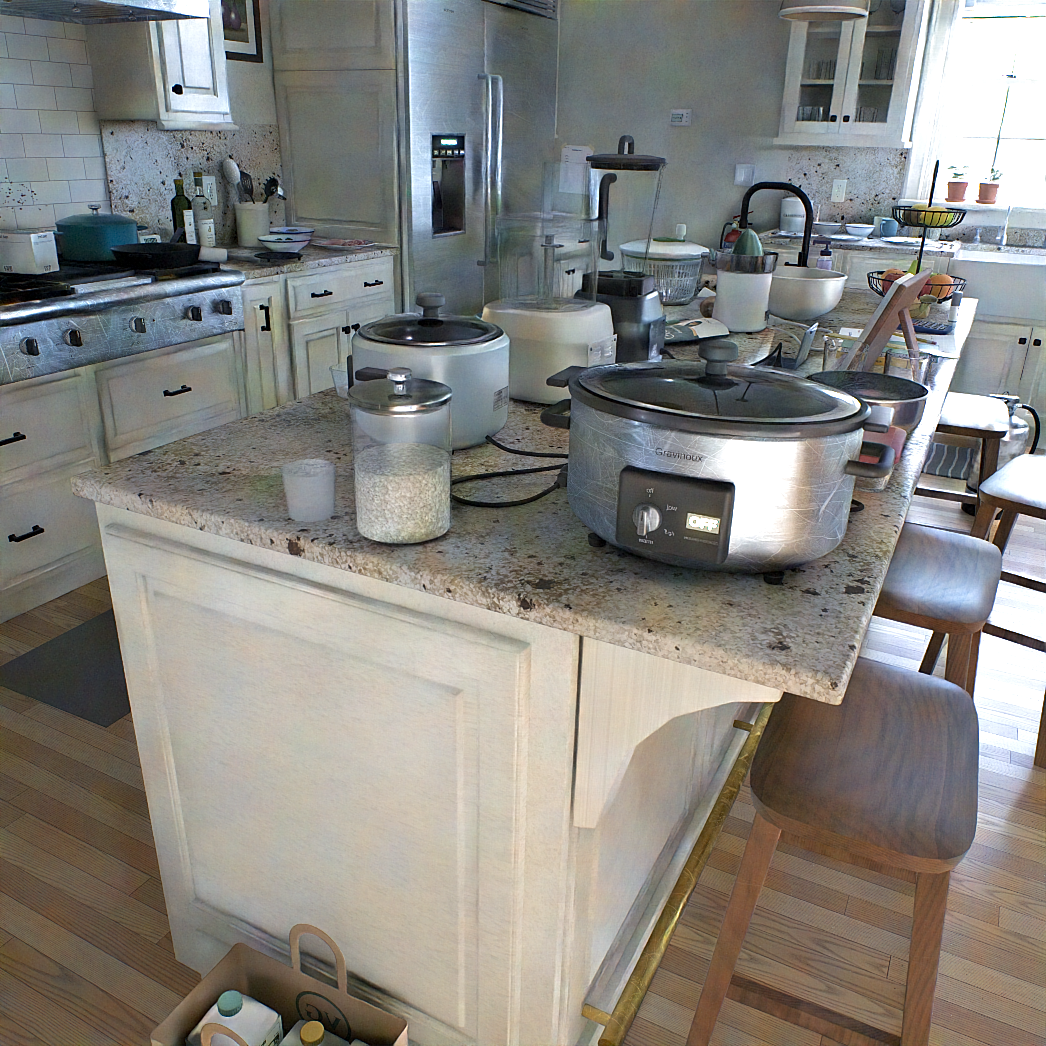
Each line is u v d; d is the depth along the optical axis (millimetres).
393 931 1259
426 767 1114
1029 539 3464
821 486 954
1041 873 1861
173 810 1418
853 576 1030
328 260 3515
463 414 1344
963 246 4700
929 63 4620
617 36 5298
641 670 964
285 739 1225
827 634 906
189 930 1560
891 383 1542
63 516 2710
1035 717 2376
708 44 5087
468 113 4080
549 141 4815
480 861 1125
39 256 2811
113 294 2647
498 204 4365
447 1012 1266
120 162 3325
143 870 1816
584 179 5680
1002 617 2881
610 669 982
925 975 1097
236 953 1371
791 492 946
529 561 1047
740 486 943
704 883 1820
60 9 2866
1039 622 2856
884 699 1301
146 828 1925
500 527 1136
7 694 2366
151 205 3484
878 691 1318
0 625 2692
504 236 4593
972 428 2577
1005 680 2539
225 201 3806
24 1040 1467
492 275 4565
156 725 1357
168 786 1399
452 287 4255
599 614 935
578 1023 1315
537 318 1593
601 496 1029
